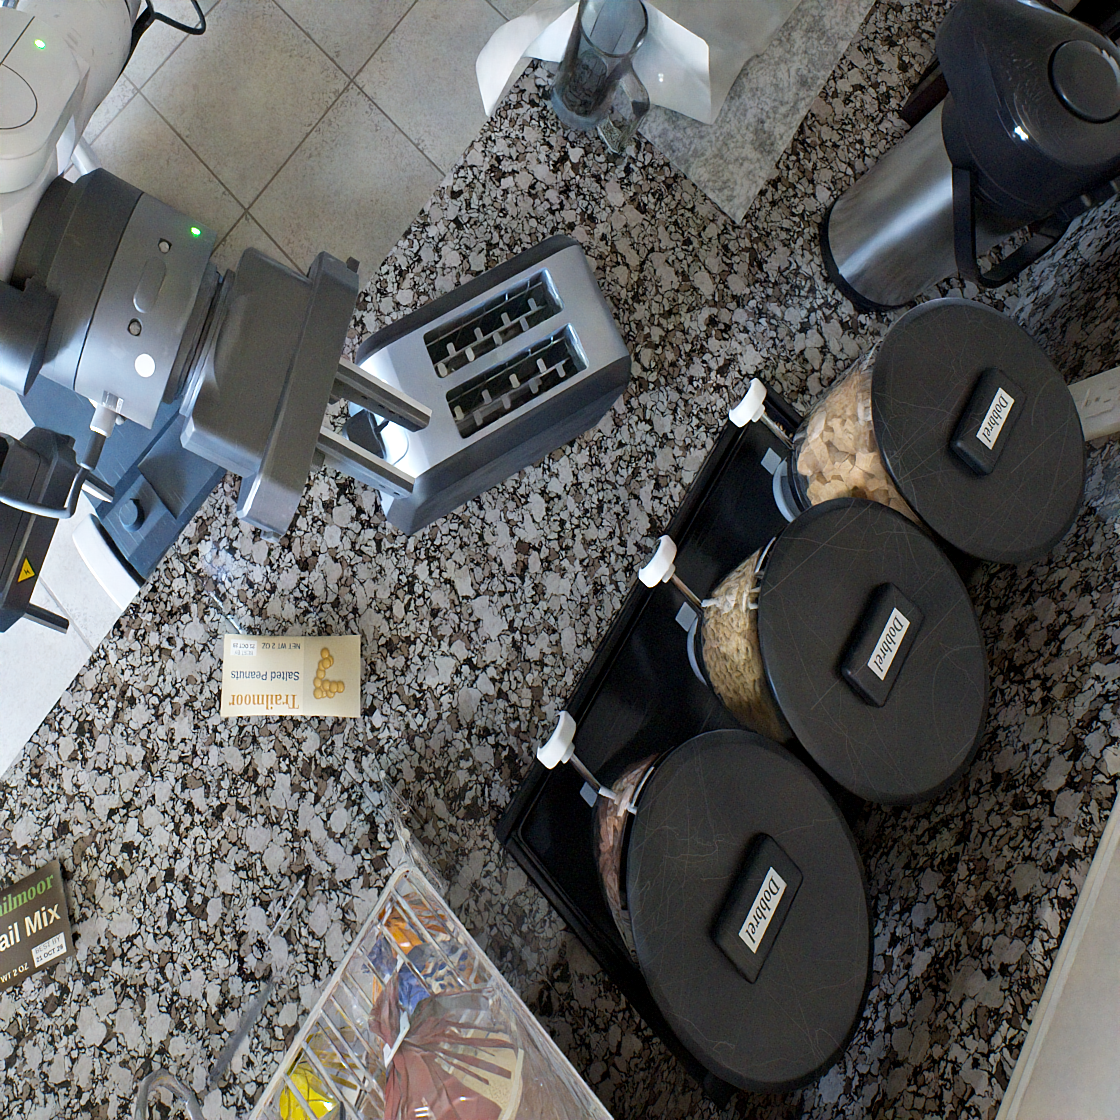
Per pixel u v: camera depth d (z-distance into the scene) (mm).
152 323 382
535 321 909
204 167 2058
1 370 358
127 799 845
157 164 2058
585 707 860
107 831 837
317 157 2073
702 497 930
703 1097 695
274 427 405
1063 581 671
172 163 2060
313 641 878
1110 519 665
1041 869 537
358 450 429
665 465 955
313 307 423
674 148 1071
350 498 936
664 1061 770
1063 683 610
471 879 832
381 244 2010
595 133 1076
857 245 969
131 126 2087
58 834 835
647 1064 791
